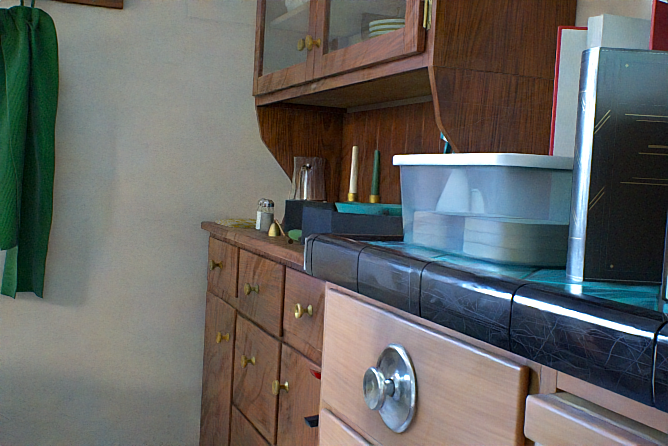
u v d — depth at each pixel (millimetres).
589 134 679
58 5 2256
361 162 2354
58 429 2339
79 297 2334
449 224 894
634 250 682
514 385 615
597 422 509
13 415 2290
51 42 2164
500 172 1446
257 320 1863
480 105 1420
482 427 654
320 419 1022
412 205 2044
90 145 2315
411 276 737
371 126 2295
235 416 2017
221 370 2165
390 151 2174
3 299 2257
